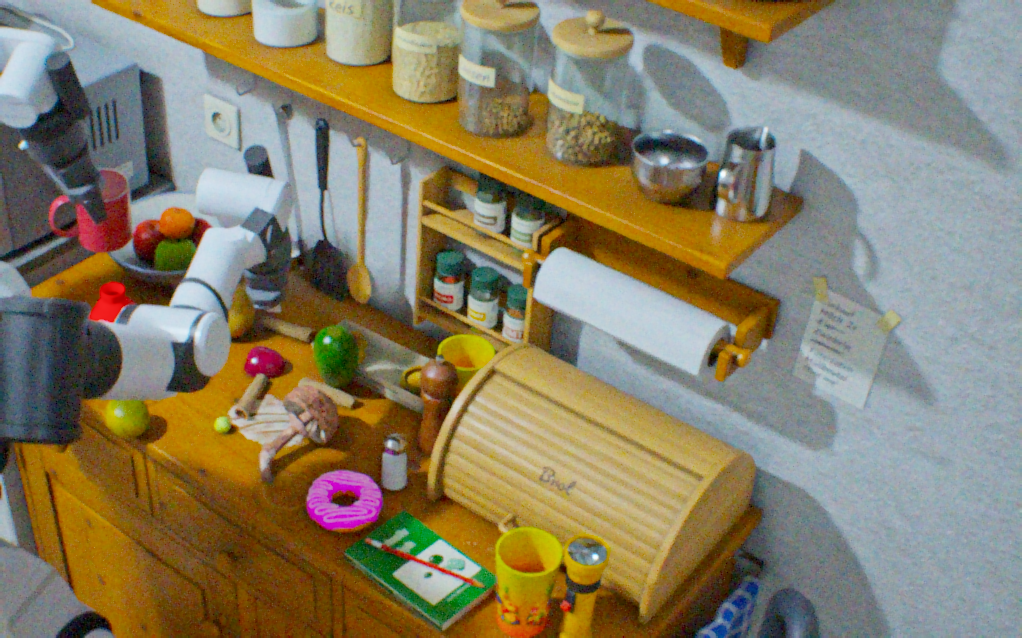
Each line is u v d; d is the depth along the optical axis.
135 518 2.106
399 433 1.971
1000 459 1.620
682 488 1.692
